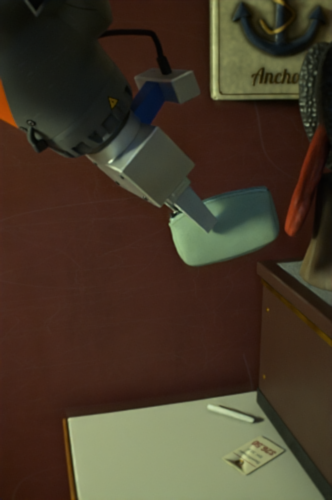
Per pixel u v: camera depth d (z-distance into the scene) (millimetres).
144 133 520
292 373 737
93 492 682
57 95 459
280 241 887
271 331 800
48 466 903
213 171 828
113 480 705
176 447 772
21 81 439
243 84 778
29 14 411
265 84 785
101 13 436
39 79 442
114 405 899
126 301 853
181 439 790
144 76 568
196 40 768
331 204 684
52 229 795
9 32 411
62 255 809
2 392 846
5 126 740
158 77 540
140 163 513
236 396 898
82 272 823
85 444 779
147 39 752
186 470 723
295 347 722
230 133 818
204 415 848
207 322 896
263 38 762
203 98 794
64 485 921
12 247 788
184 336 894
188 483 698
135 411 861
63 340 846
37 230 790
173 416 847
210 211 599
